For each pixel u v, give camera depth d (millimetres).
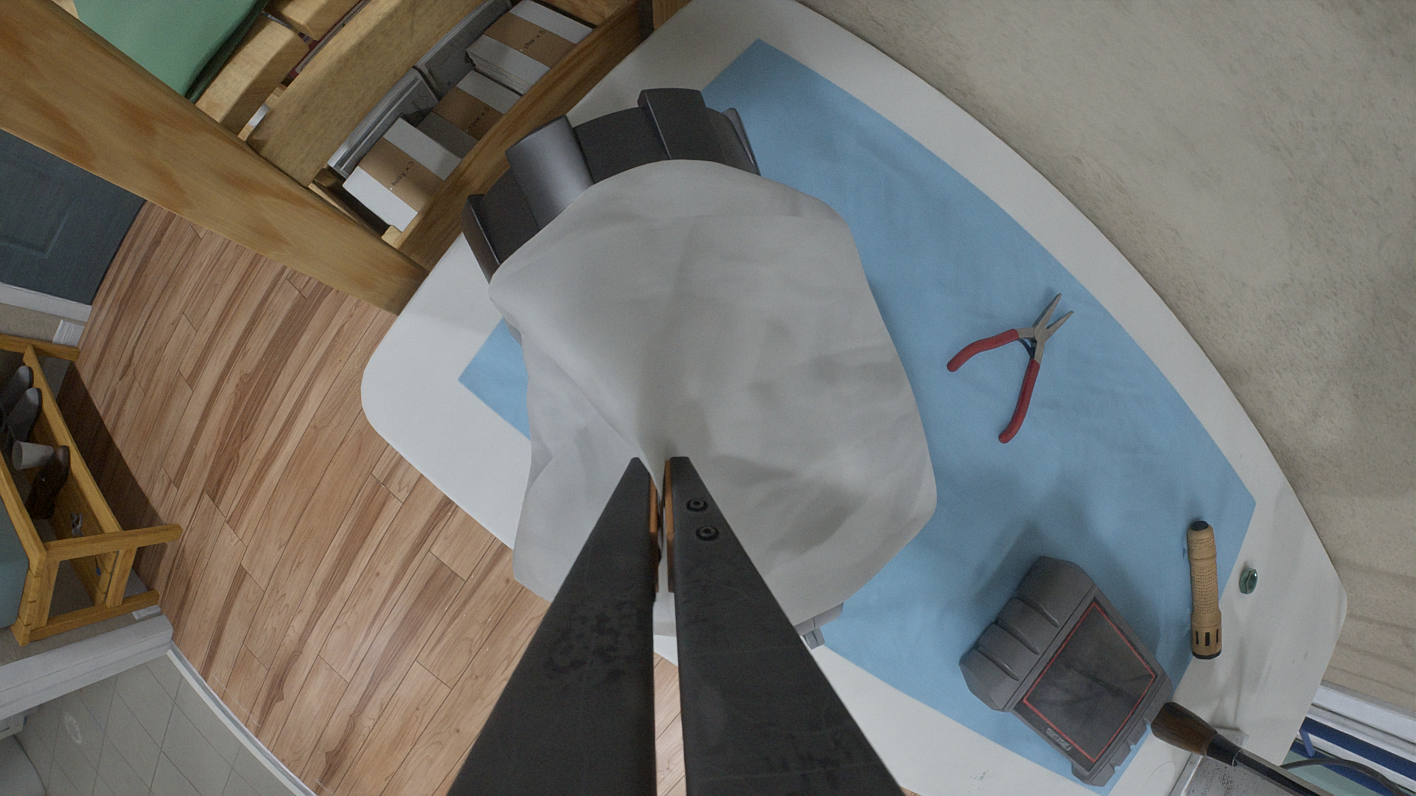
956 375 324
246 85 154
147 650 808
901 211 332
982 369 325
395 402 302
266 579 955
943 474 317
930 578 310
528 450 305
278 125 169
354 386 1015
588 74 460
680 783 977
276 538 968
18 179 560
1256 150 194
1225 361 351
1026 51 278
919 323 325
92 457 927
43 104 64
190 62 139
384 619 972
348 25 176
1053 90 291
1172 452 331
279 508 976
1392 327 170
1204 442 335
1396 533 247
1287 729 318
